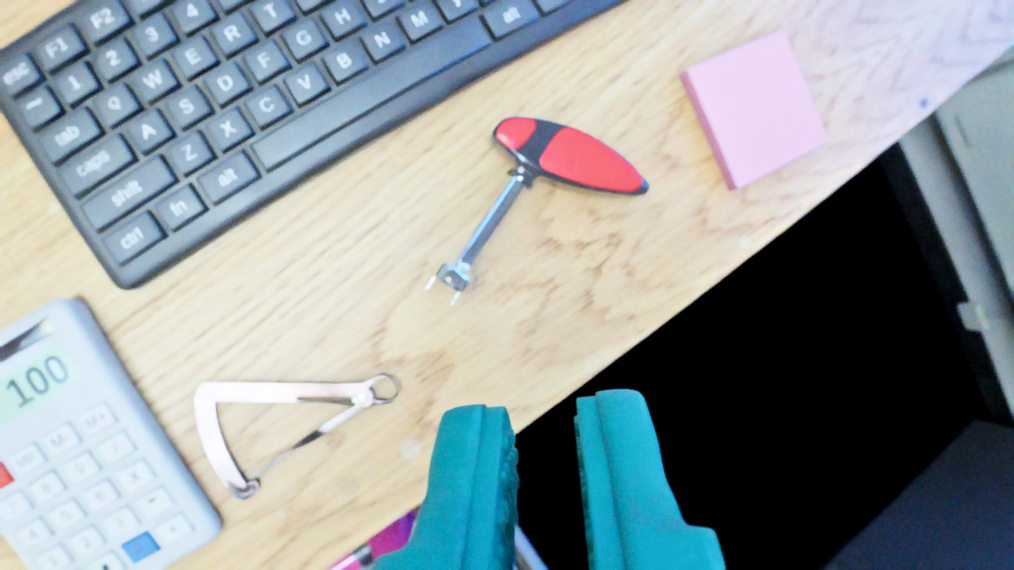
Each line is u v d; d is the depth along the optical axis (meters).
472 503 0.076
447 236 0.317
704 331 1.408
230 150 0.276
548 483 1.348
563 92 0.326
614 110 0.333
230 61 0.272
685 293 0.350
